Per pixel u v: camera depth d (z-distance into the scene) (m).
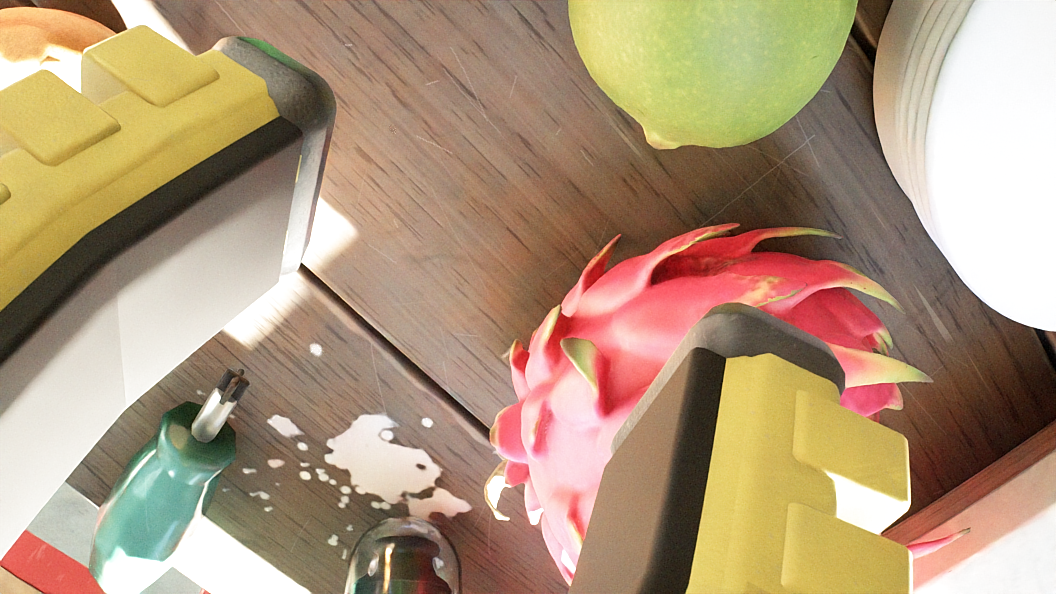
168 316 0.061
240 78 0.064
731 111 0.144
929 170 0.157
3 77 0.171
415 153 0.216
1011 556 0.191
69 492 1.588
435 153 0.216
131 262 0.052
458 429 0.261
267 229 0.069
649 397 0.071
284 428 0.266
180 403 0.266
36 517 1.650
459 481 0.272
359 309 0.242
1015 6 0.134
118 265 0.051
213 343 0.252
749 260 0.177
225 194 0.059
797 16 0.131
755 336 0.062
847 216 0.216
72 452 0.056
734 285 0.161
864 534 0.052
